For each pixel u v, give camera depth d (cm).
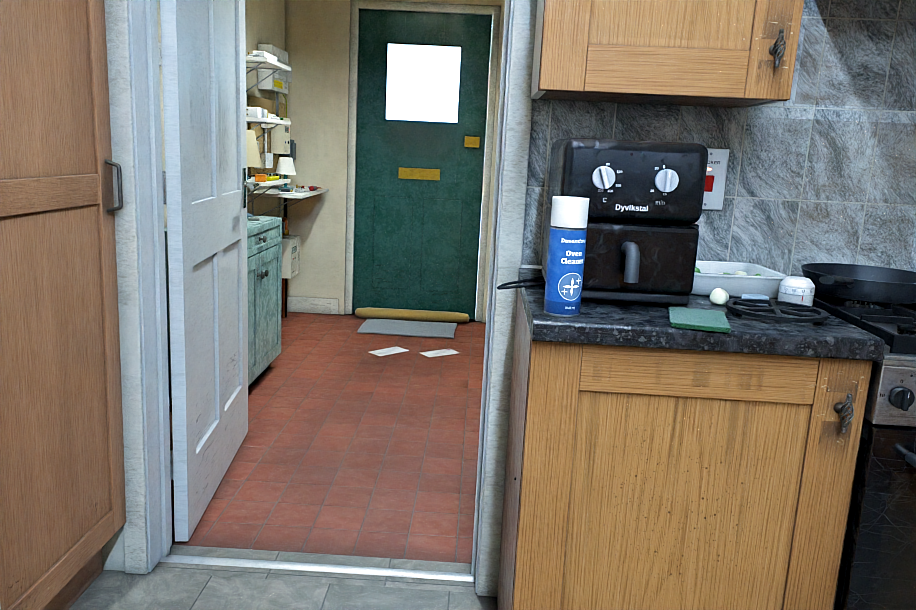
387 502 262.0
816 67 180.6
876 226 187.3
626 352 136.1
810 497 140.1
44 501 170.3
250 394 364.7
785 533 142.5
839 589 144.4
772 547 143.1
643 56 153.1
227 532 237.3
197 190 230.3
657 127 184.7
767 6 150.4
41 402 166.7
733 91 153.8
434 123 518.1
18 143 153.5
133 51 186.3
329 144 518.8
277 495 263.2
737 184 186.7
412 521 249.7
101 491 196.2
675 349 135.6
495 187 196.8
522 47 180.9
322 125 516.4
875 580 140.0
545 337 133.7
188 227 216.7
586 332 133.2
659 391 137.3
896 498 136.8
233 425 287.3
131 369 201.0
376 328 503.1
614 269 146.6
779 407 137.7
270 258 376.9
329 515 251.0
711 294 156.2
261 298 365.0
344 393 372.7
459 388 389.2
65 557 179.2
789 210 187.4
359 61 512.0
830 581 143.3
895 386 133.3
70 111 171.7
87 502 189.4
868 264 189.2
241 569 217.6
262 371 399.3
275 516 248.6
